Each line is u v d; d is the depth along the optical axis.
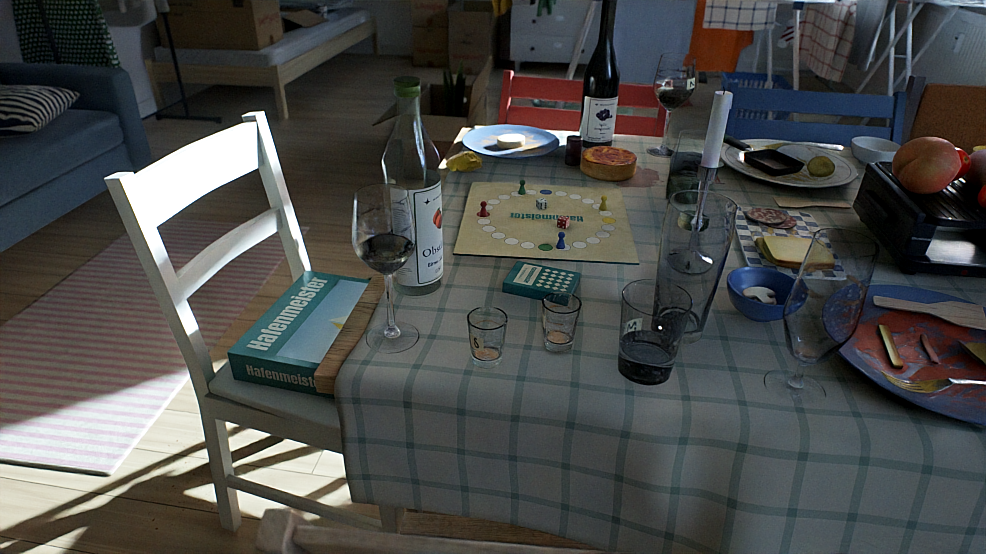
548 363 0.715
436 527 0.875
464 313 0.800
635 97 1.576
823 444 0.617
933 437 0.615
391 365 0.705
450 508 0.751
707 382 0.690
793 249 0.914
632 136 1.396
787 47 5.080
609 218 1.035
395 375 0.688
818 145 1.287
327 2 4.902
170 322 1.064
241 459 1.548
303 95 4.416
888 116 1.535
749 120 1.578
